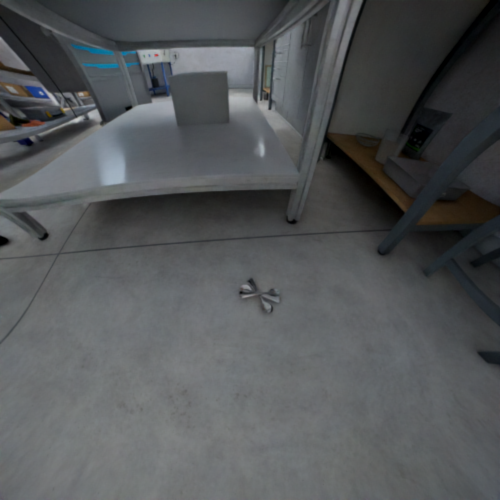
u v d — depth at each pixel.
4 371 0.381
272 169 0.588
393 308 0.536
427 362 0.424
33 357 0.401
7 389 0.360
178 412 0.365
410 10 0.619
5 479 0.291
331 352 0.460
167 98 2.979
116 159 0.656
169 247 0.673
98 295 0.539
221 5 0.517
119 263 0.621
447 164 0.369
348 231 0.751
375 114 0.937
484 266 0.650
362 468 0.297
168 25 0.734
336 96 0.827
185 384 0.405
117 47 1.112
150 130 0.885
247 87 3.757
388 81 0.786
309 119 0.461
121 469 0.289
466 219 0.548
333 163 1.169
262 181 0.589
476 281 0.598
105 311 0.508
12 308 0.483
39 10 0.706
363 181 1.038
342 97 0.863
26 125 1.343
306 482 0.286
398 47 0.684
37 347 0.417
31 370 0.383
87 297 0.531
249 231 0.734
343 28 0.288
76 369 0.396
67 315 0.486
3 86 2.892
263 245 0.690
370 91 0.830
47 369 0.387
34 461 0.298
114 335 0.466
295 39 1.110
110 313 0.505
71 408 0.342
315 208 0.841
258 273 0.613
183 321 0.505
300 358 0.452
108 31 0.866
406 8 0.613
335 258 0.660
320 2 0.354
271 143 0.742
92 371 0.399
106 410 0.348
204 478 0.287
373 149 0.902
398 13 0.617
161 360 0.437
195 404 0.379
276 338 0.484
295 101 1.337
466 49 0.718
